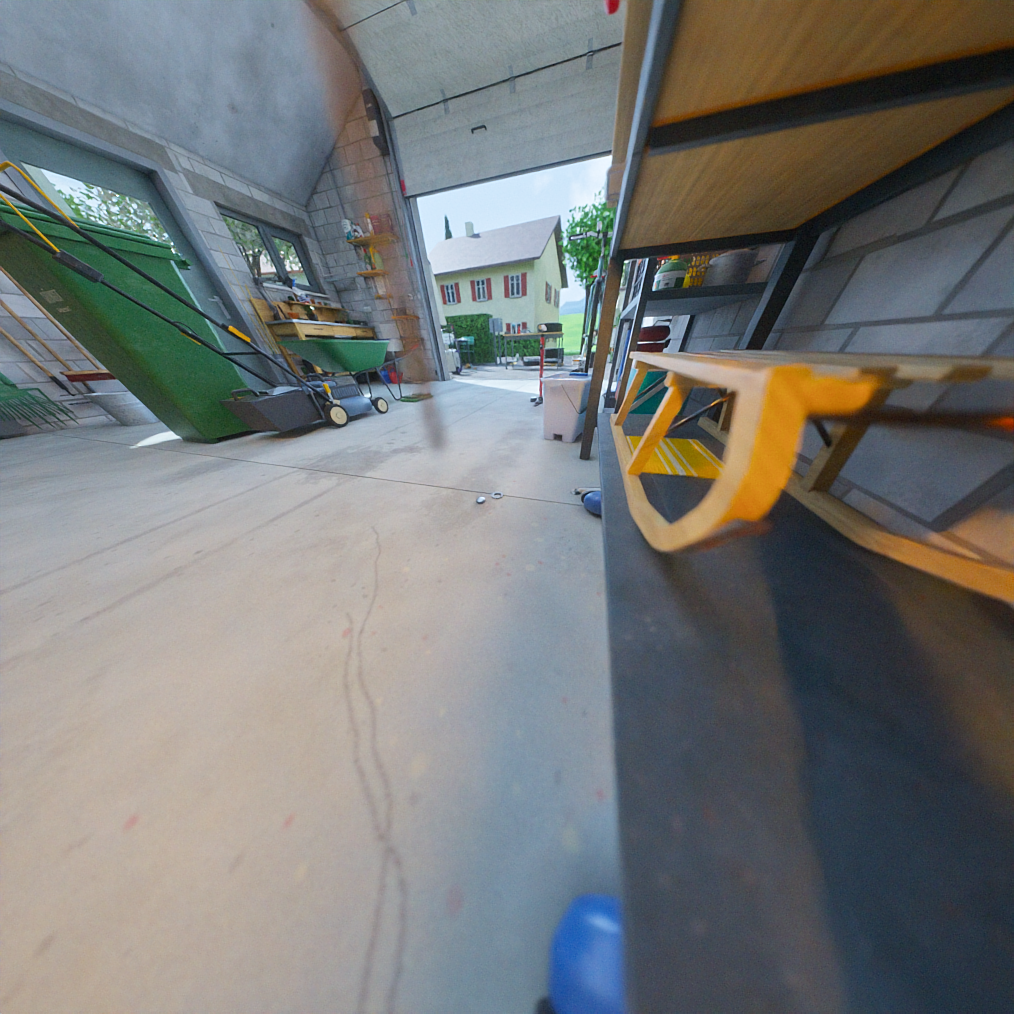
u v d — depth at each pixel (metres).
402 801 0.278
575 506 0.792
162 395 1.275
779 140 0.320
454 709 0.350
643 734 0.172
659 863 0.128
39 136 1.730
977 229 0.355
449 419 1.840
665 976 0.104
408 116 2.485
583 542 0.645
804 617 0.241
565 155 2.364
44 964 0.200
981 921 0.110
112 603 0.516
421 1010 0.186
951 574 0.240
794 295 0.684
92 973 0.198
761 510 0.150
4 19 1.431
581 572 0.559
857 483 0.466
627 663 0.211
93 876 0.237
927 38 0.211
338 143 2.786
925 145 0.332
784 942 0.109
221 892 0.230
